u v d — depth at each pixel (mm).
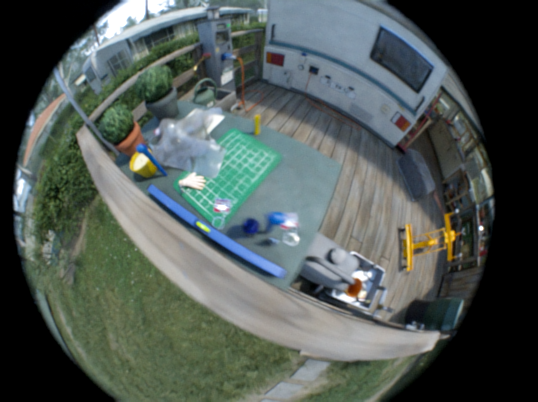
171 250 231
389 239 1093
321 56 1134
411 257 901
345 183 1285
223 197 432
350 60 965
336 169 472
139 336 1104
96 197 1695
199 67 970
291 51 1247
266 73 1712
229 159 475
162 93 425
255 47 1307
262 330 188
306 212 421
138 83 321
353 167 1351
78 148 1134
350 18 428
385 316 817
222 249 387
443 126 1140
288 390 855
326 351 164
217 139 509
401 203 1222
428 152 1637
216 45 779
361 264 779
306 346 173
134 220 247
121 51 1166
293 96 1755
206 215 414
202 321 1266
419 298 795
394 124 1214
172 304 1307
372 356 136
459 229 729
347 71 1125
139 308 1264
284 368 1043
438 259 922
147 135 535
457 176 912
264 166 466
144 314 1228
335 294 851
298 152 491
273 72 1636
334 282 580
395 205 1214
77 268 1256
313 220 414
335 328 182
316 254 625
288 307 202
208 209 419
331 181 456
